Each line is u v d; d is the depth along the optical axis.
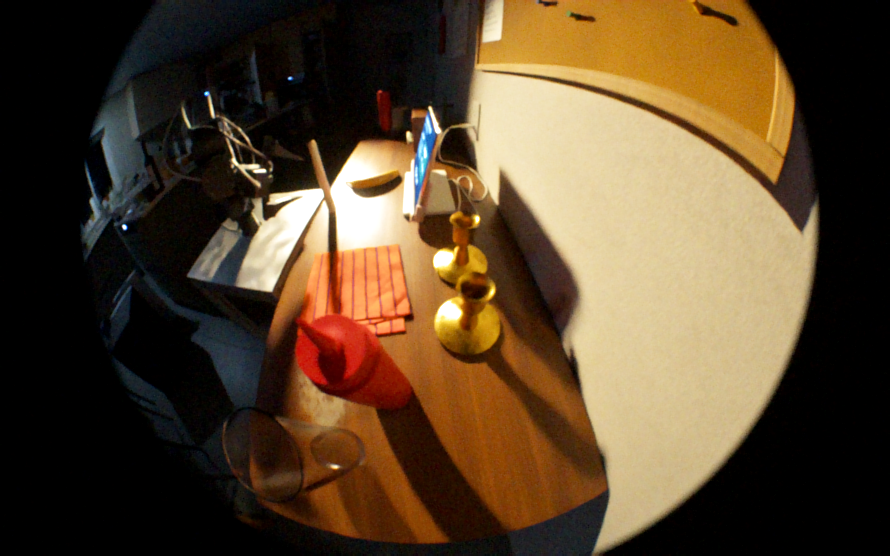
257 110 1.264
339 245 0.386
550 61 0.207
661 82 0.084
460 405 0.190
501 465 0.128
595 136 0.181
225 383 0.538
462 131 0.822
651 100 0.095
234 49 1.763
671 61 0.068
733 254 0.053
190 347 0.574
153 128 0.914
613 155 0.162
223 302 0.414
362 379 0.092
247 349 0.759
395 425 0.167
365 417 0.169
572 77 0.173
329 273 0.327
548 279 0.297
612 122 0.155
